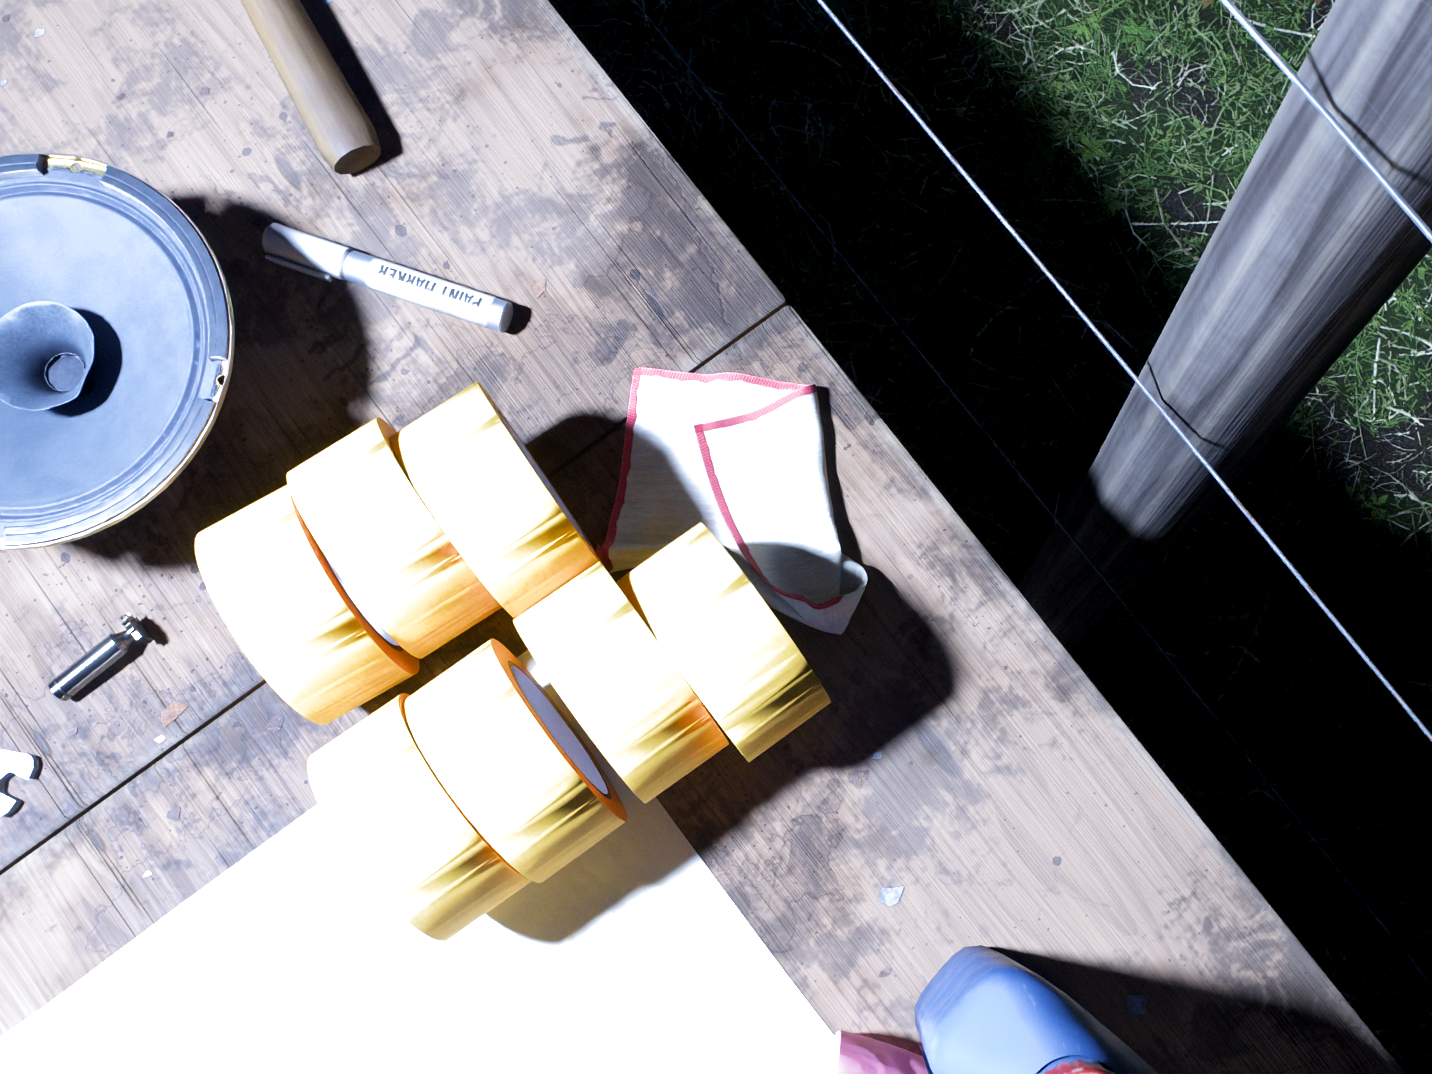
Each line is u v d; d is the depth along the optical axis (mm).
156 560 752
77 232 708
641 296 778
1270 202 547
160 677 743
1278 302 594
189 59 796
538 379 770
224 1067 712
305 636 645
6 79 792
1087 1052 519
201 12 800
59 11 799
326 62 771
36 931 722
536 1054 715
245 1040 714
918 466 767
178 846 729
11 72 793
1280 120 525
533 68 798
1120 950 728
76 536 674
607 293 778
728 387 764
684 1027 718
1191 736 1600
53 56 795
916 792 739
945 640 752
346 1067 713
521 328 775
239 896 725
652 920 726
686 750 661
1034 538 1630
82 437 702
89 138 788
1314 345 627
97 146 787
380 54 798
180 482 759
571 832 651
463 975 720
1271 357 642
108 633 746
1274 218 549
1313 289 571
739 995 721
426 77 796
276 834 731
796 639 751
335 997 718
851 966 725
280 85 794
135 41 797
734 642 640
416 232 782
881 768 741
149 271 704
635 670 636
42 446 702
